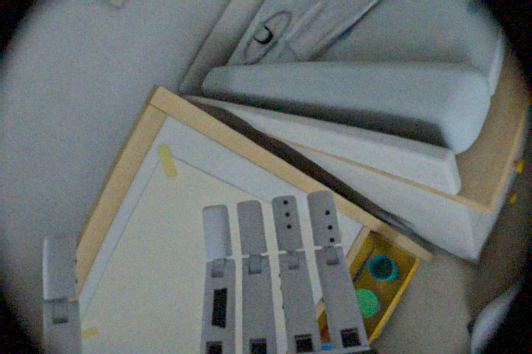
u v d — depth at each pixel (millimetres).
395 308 982
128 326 474
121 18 573
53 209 620
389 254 703
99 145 643
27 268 615
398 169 268
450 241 643
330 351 89
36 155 561
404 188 384
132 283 457
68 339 85
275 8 636
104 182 421
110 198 403
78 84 570
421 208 454
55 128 570
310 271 655
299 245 129
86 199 664
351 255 706
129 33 596
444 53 272
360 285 725
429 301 906
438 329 843
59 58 527
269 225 560
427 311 896
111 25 567
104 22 555
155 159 425
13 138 519
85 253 404
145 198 432
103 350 463
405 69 260
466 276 849
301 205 588
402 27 330
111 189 400
